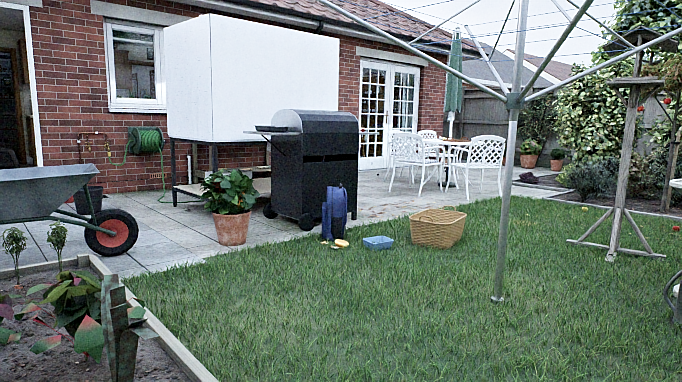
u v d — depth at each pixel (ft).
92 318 4.012
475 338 6.539
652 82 9.590
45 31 15.300
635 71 9.768
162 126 18.443
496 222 14.131
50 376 3.924
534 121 32.336
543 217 14.804
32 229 11.935
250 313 6.833
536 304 7.819
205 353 5.943
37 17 15.094
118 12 16.723
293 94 14.409
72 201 15.611
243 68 13.001
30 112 26.180
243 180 10.742
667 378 5.622
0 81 30.626
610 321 7.215
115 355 2.913
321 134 12.546
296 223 13.365
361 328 6.607
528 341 6.464
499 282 7.718
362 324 6.895
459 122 36.877
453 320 6.876
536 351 6.209
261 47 13.337
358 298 7.744
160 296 7.490
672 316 7.462
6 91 30.926
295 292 8.088
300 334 6.529
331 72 15.426
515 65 7.117
